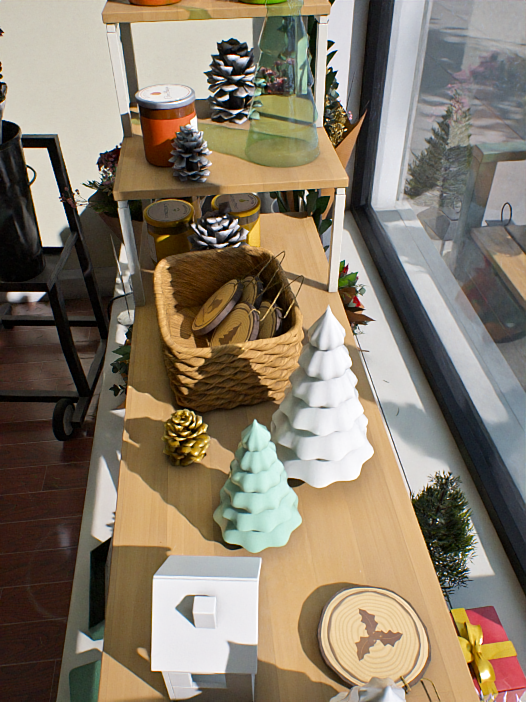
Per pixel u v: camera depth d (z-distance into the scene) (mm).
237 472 477
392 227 1704
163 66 1588
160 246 830
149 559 515
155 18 711
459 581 847
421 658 440
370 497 560
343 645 446
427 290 1469
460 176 2246
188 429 578
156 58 1573
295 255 881
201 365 591
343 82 1542
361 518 543
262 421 634
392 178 1734
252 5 719
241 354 596
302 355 504
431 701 428
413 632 453
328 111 1153
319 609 480
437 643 459
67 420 1515
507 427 1130
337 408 518
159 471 586
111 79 1596
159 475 582
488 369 1253
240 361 599
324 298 799
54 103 1621
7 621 1196
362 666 436
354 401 532
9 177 1171
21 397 1581
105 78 1593
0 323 1824
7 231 1233
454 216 1915
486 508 990
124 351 1077
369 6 1426
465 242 1530
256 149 766
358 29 1463
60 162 1400
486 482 999
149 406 653
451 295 1452
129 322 1381
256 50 1586
